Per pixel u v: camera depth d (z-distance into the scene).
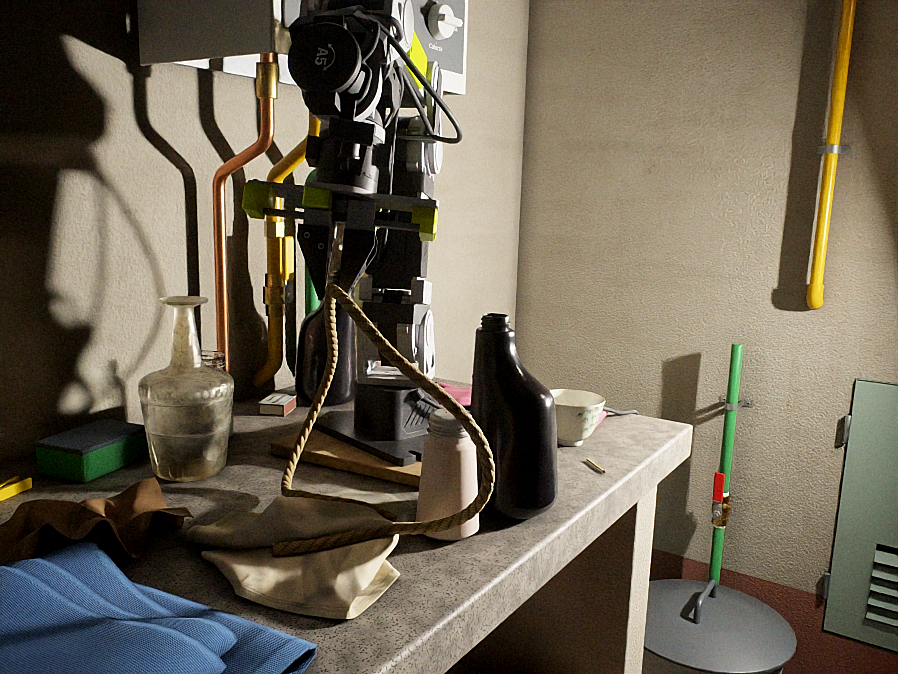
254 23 0.786
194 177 0.991
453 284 1.533
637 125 1.550
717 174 1.479
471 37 1.475
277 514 0.623
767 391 1.485
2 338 0.815
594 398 0.958
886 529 1.401
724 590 1.498
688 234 1.525
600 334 1.658
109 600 0.518
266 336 1.131
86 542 0.567
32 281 0.834
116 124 0.892
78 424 0.900
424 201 0.660
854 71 1.331
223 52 0.816
